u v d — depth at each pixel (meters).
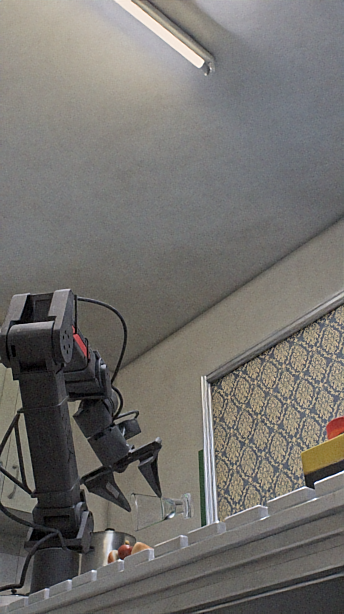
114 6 1.932
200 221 2.687
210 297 3.116
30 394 0.820
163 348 3.386
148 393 3.327
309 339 1.894
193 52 1.984
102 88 2.162
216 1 1.923
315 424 1.746
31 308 0.888
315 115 2.260
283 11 1.950
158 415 3.174
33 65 2.090
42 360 0.811
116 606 0.646
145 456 1.058
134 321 3.274
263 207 2.624
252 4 1.932
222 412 2.095
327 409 1.732
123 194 2.558
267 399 1.942
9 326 0.830
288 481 1.746
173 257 2.872
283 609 0.737
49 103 2.208
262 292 2.906
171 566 0.580
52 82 2.142
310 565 0.464
